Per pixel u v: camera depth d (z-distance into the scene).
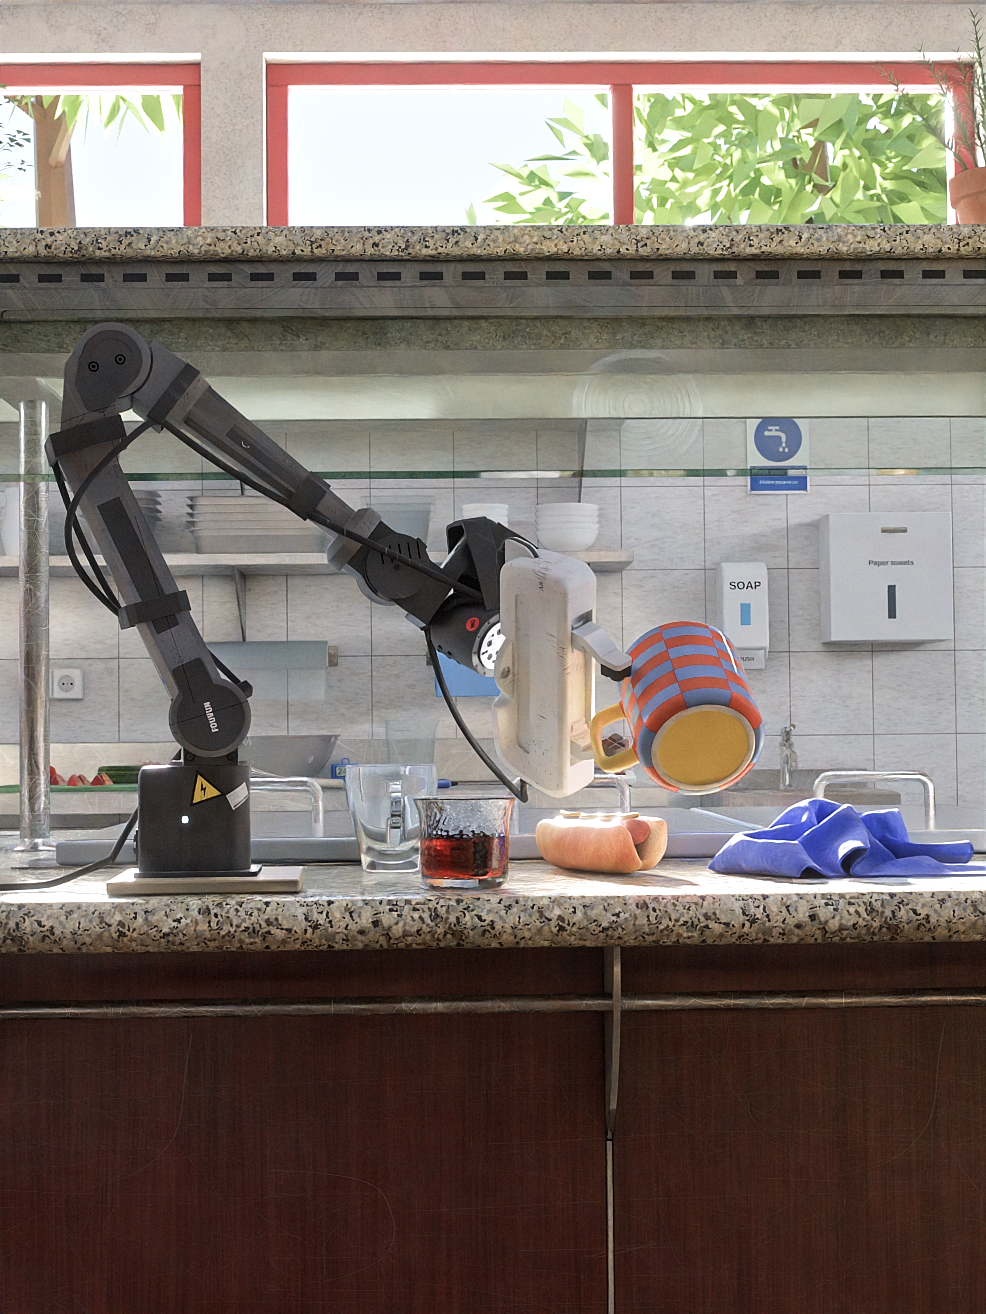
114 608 1.570
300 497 1.568
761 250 1.968
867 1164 1.664
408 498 4.764
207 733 1.532
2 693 4.721
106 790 4.174
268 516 4.526
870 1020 1.669
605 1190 1.658
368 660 4.748
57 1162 1.646
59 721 4.723
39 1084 1.648
